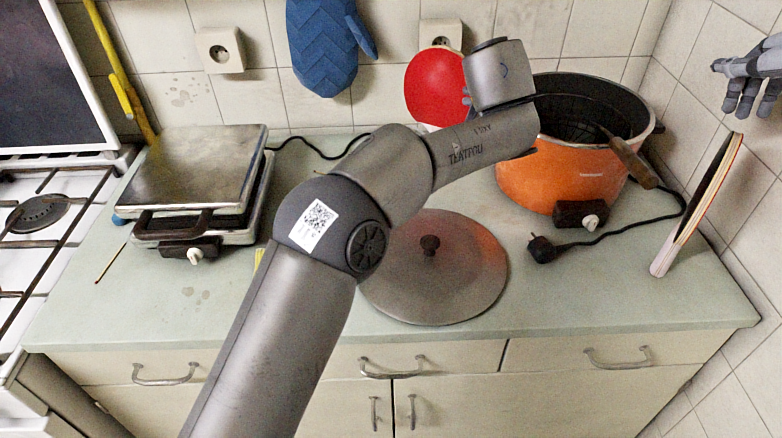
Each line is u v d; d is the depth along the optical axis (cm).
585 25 89.6
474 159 44.2
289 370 32.5
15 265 82.7
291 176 94.8
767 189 66.3
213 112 101.3
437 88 82.5
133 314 70.3
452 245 75.9
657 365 80.0
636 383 83.9
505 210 85.5
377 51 92.5
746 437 71.5
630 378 82.4
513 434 99.8
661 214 83.6
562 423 96.3
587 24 89.5
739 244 72.2
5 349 69.8
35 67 84.6
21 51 82.5
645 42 92.2
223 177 76.5
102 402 84.2
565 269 74.7
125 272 76.7
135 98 95.6
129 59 92.1
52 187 99.5
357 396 84.4
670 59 88.2
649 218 82.9
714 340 73.8
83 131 93.9
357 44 87.4
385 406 87.7
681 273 73.4
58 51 82.8
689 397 85.8
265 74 95.3
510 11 87.4
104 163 99.6
